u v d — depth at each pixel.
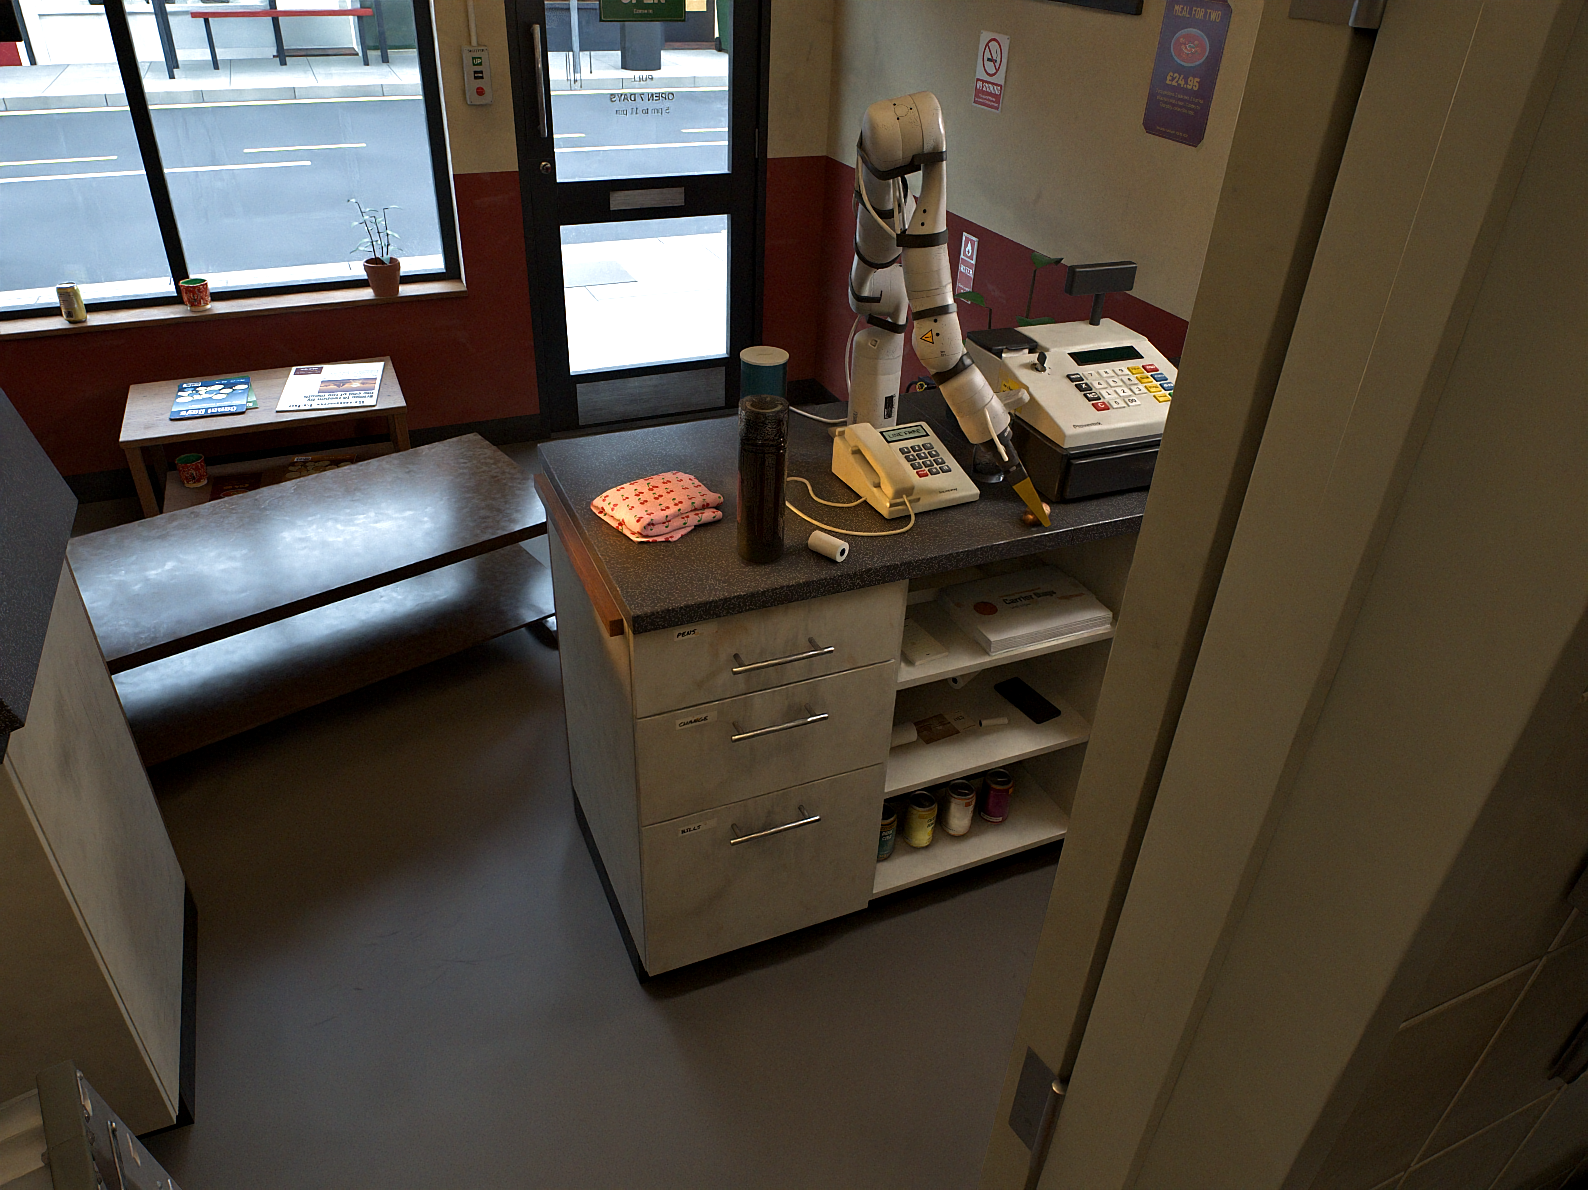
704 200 4.017
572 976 2.136
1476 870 0.450
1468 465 0.398
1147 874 0.625
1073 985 0.723
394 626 2.835
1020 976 2.173
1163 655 0.578
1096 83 2.681
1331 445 0.453
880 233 1.695
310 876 2.325
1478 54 0.354
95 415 3.547
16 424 1.642
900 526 1.819
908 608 2.124
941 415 2.223
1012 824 2.370
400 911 2.255
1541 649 0.385
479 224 3.726
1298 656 0.476
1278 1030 0.547
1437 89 0.381
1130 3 2.496
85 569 2.501
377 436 3.962
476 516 2.767
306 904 2.260
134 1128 1.705
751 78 3.856
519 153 3.660
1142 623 0.585
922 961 2.197
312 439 3.873
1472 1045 0.584
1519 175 0.359
